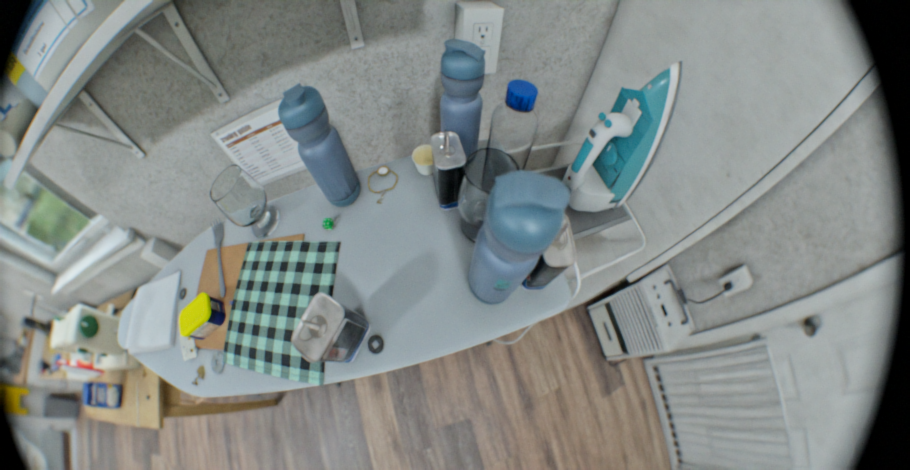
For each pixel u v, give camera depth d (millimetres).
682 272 766
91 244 350
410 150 566
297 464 894
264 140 398
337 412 1031
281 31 259
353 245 410
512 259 205
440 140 367
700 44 202
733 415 508
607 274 611
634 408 960
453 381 1104
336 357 274
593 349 1128
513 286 267
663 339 680
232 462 843
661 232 402
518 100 265
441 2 300
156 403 383
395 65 377
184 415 479
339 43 312
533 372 1104
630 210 482
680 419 821
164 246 475
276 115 368
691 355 734
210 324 317
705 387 689
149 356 301
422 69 399
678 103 287
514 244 184
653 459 810
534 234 172
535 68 444
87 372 308
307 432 975
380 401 1063
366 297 370
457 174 357
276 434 954
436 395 1076
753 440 356
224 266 392
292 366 320
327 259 398
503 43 384
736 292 509
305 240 417
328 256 401
